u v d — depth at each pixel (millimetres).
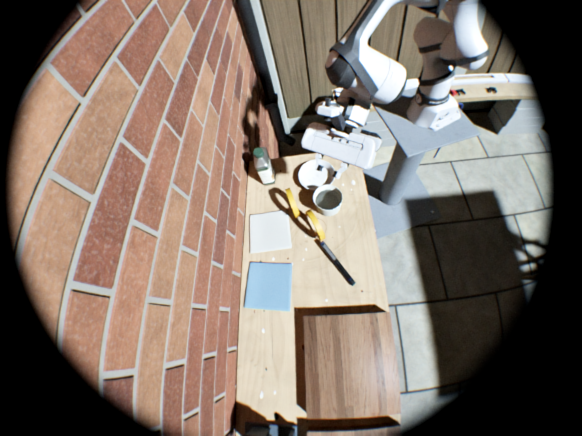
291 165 997
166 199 468
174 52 532
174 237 476
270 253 834
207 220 621
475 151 1648
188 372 447
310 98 1792
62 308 234
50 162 245
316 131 644
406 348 1186
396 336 1226
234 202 830
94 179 304
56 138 251
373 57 452
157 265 413
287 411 598
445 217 1477
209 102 717
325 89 1707
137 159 392
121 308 319
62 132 263
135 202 384
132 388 302
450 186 1566
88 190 293
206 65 704
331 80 495
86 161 293
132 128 385
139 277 366
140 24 413
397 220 1523
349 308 703
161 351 385
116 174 343
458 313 1205
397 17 1253
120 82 362
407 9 1198
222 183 750
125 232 350
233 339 688
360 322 646
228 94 882
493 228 1373
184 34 582
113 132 344
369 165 567
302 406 598
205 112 676
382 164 1741
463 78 1450
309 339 651
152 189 425
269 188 964
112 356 285
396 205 1572
